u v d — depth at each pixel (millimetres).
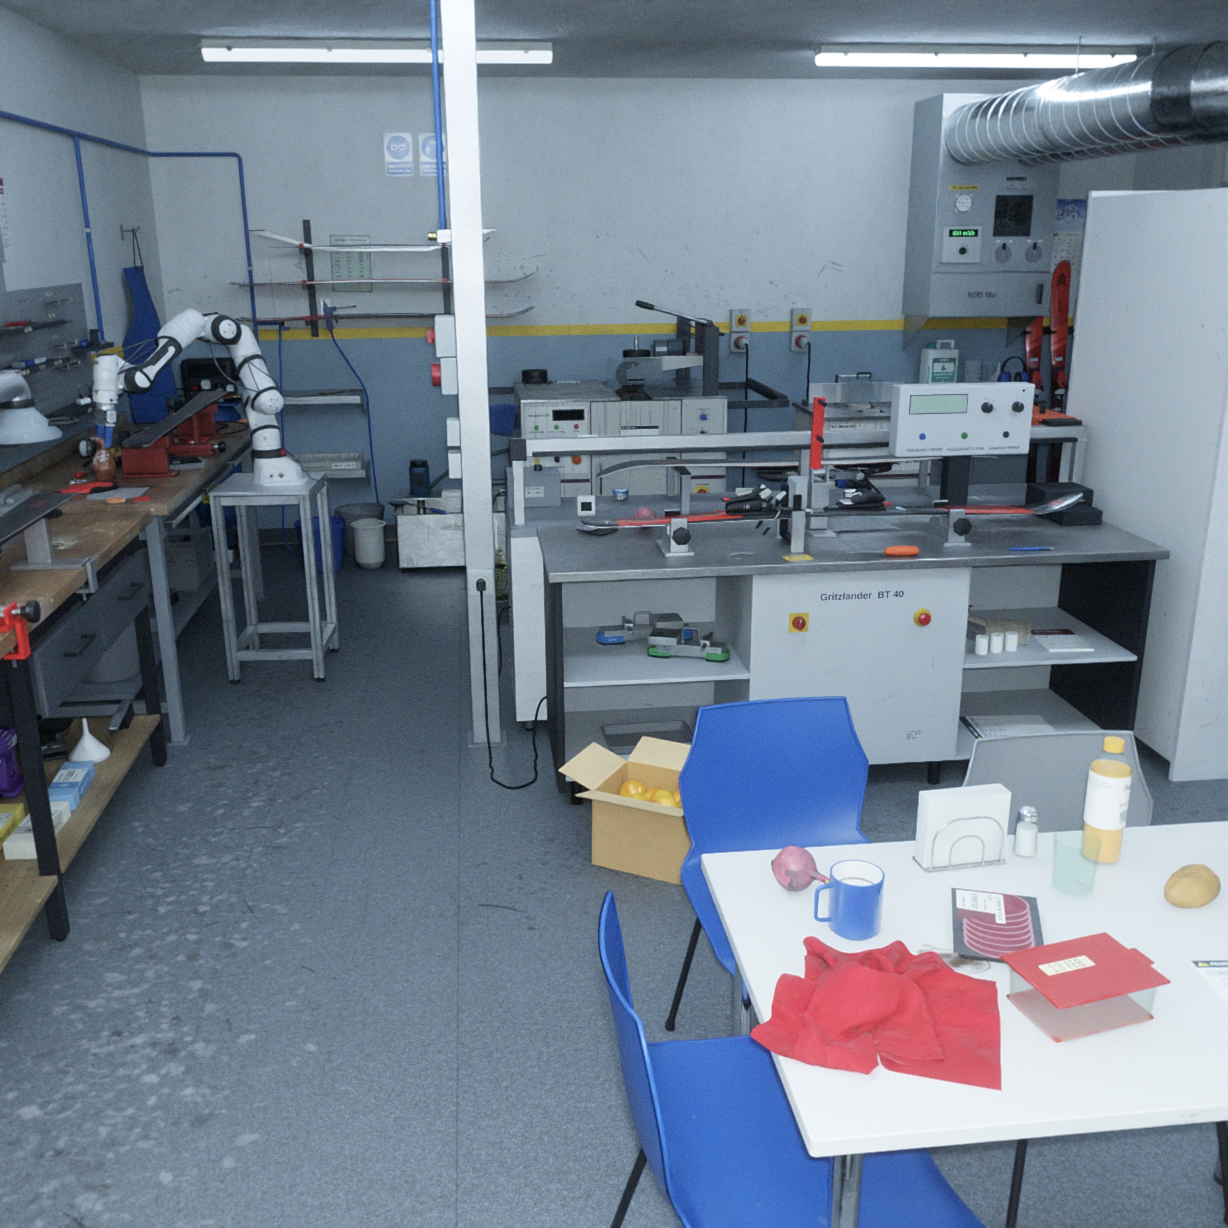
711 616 4344
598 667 3891
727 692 4182
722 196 7003
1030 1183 2344
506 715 4663
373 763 4245
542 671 4402
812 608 3777
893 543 3923
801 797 2655
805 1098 1491
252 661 5283
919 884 1980
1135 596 3951
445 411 7188
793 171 7006
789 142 6956
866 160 7034
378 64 6162
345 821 3824
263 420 4892
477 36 5331
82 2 4503
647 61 6132
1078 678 4350
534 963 3068
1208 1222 2249
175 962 3084
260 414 4891
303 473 5141
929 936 1833
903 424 4151
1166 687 4068
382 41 5411
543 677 4410
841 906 1813
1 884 3070
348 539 6974
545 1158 2418
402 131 6708
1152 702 4157
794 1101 1493
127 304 6082
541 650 4378
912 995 1625
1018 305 6918
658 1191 2332
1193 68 4476
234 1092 2612
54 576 3235
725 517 3827
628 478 6516
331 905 3342
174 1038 2790
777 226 7088
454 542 6614
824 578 3752
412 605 6071
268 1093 2608
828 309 7265
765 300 7207
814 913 1827
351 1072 2672
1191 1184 2339
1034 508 3969
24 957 3111
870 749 3946
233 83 6543
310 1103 2577
